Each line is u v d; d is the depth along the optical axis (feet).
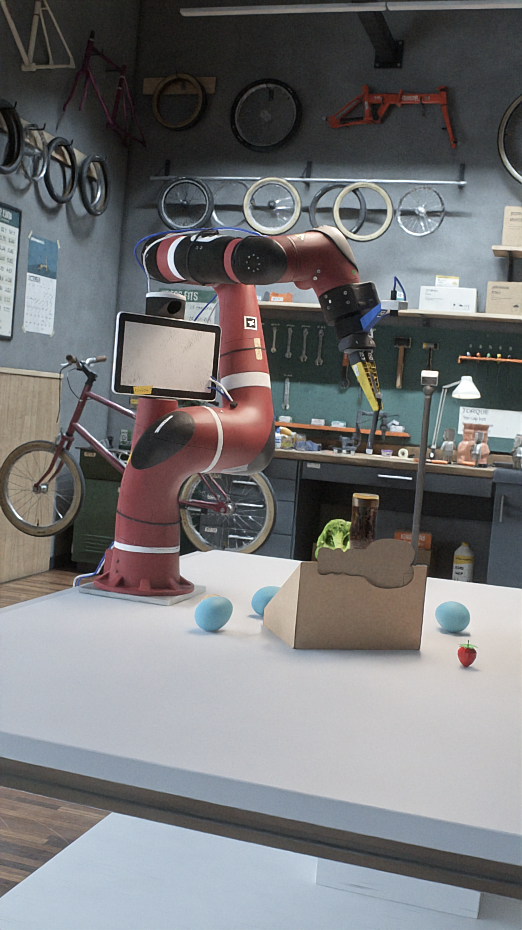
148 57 22.986
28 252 19.372
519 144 20.758
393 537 21.728
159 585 6.822
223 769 3.741
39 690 4.532
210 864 6.640
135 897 6.106
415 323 21.467
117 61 22.180
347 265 6.115
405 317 21.523
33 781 3.958
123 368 6.655
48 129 19.631
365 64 21.602
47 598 6.598
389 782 3.743
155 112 22.558
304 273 6.056
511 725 4.581
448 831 3.415
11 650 5.179
